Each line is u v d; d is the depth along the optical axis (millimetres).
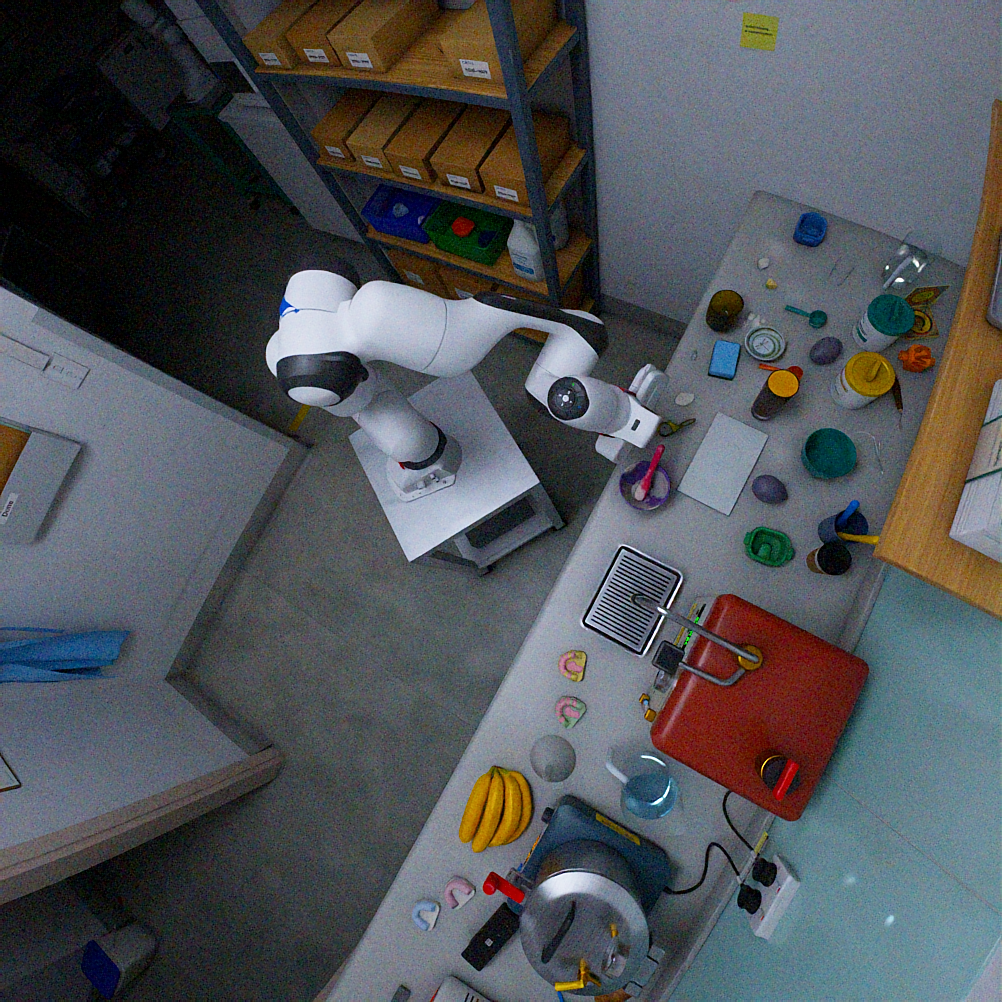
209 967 1837
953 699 561
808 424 1031
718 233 1399
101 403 1308
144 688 1885
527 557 1980
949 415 544
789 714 687
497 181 1231
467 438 1268
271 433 2005
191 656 2131
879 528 958
